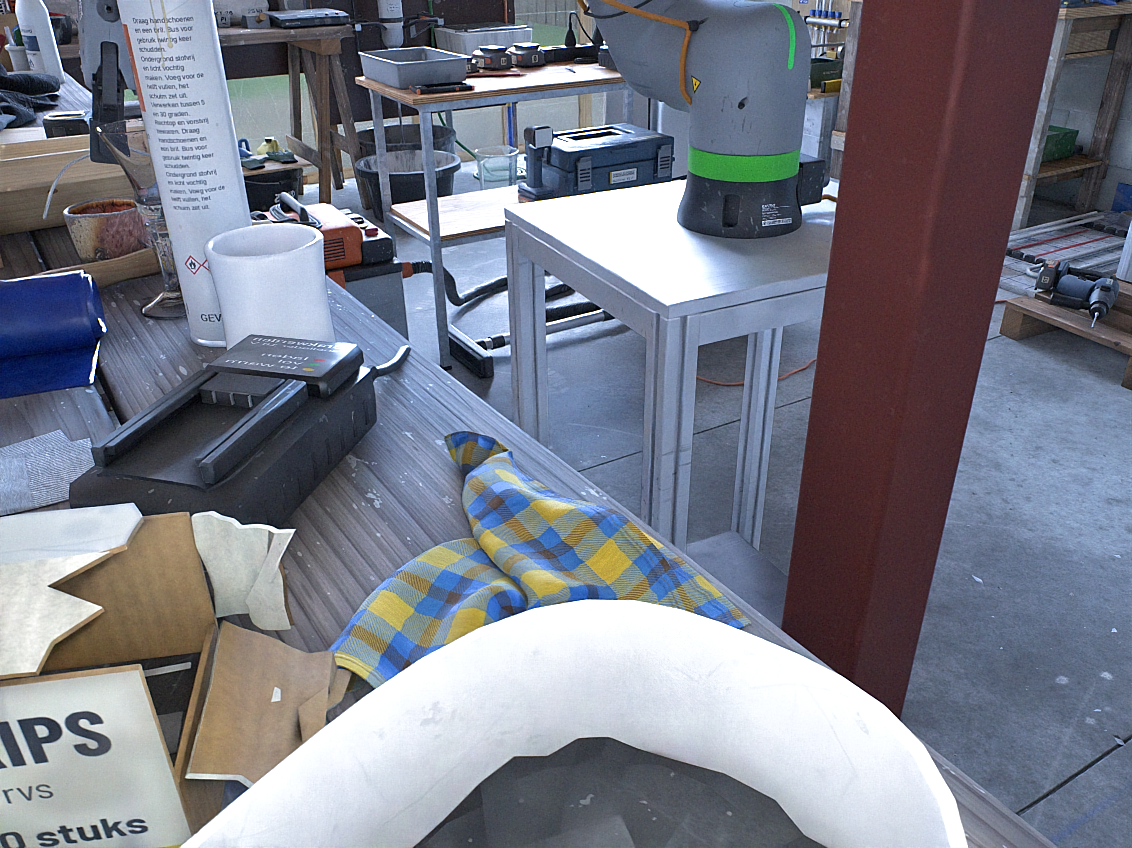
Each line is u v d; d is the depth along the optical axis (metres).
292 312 0.651
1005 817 0.351
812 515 0.692
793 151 1.085
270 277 0.632
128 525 0.336
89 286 0.745
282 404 0.526
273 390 0.542
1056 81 3.674
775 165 1.075
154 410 0.519
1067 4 3.562
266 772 0.327
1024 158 0.550
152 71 0.652
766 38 1.005
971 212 0.546
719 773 0.319
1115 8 3.665
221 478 0.481
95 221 0.899
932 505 0.660
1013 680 1.645
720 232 1.106
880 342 0.590
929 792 0.256
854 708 0.286
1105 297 2.779
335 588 0.478
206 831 0.246
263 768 0.329
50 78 1.831
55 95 1.851
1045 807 1.410
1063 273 2.950
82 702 0.283
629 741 0.347
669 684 0.331
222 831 0.249
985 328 0.602
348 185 4.807
